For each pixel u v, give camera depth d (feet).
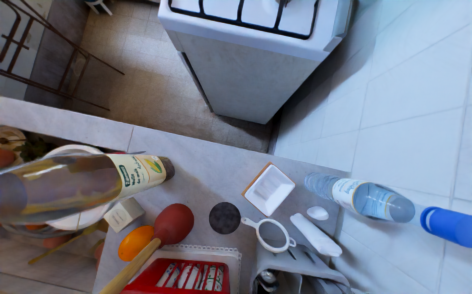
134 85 4.223
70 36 4.009
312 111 1.908
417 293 0.600
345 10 1.047
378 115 0.951
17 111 1.132
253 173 1.109
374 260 0.787
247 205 1.098
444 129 0.627
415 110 0.750
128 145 1.123
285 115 3.144
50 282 1.188
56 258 1.403
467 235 0.363
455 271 0.519
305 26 1.222
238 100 2.600
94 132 1.125
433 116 0.673
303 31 1.219
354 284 0.866
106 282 1.070
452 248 0.536
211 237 1.086
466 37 0.622
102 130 1.126
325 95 1.670
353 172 1.050
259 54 1.384
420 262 0.612
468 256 0.499
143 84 4.225
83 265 1.392
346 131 1.210
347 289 0.740
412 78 0.797
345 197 0.676
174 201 1.098
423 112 0.714
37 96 3.635
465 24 0.634
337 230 1.100
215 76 1.955
